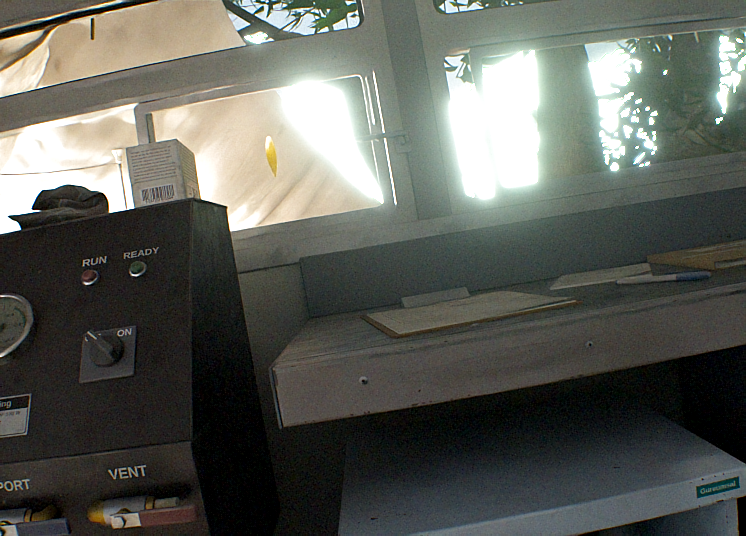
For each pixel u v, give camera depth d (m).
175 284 0.876
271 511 1.112
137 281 0.884
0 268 0.919
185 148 1.063
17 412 0.793
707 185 1.356
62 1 1.342
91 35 1.390
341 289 1.319
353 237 1.356
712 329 0.792
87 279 0.880
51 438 0.771
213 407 0.873
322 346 0.897
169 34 1.688
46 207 1.103
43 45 1.429
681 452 0.890
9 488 0.759
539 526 0.795
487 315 0.885
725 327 0.792
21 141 1.912
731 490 0.795
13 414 0.791
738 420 1.126
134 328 0.840
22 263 0.920
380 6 1.347
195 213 0.952
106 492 0.760
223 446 0.886
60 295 0.883
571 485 0.856
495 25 1.349
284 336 1.367
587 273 1.259
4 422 0.786
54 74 1.721
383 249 1.317
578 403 1.231
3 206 2.226
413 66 1.347
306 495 1.377
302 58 1.349
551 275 1.320
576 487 0.847
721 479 0.794
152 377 0.805
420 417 1.373
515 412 1.249
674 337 0.792
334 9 3.945
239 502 0.912
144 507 0.723
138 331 0.842
